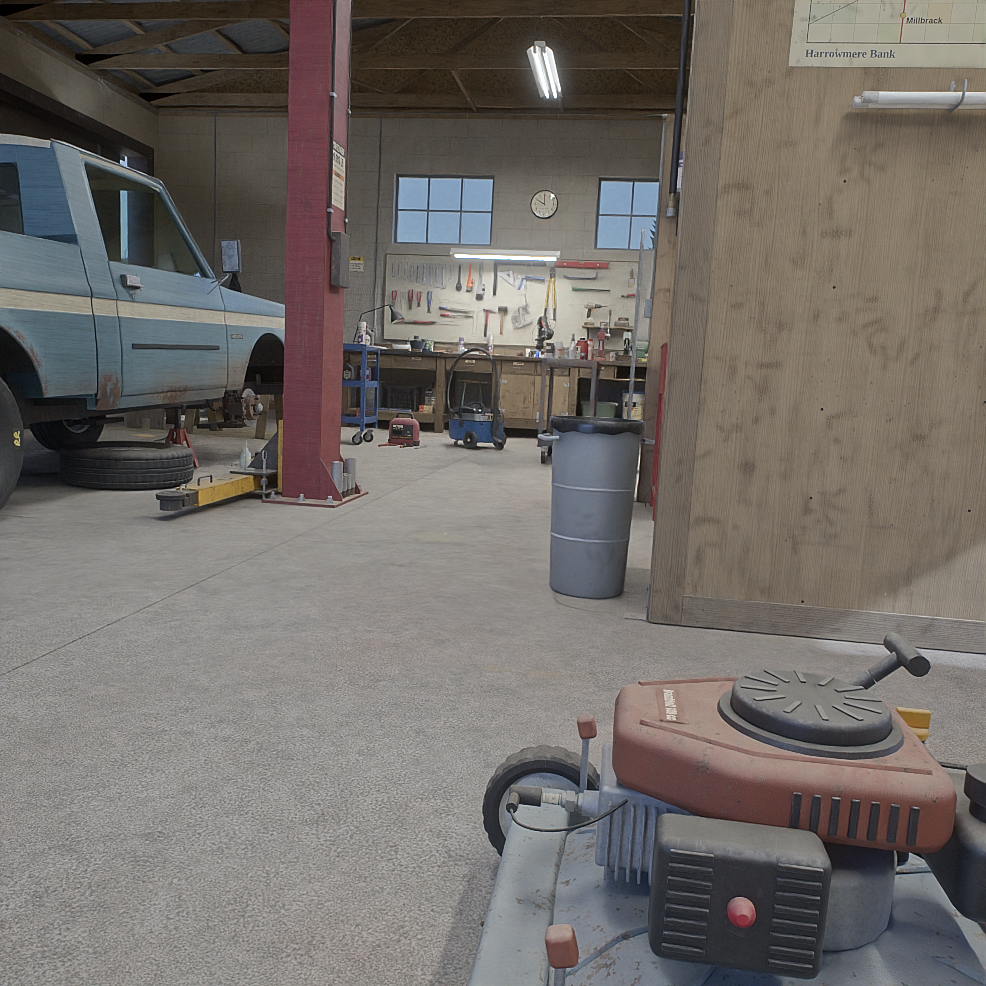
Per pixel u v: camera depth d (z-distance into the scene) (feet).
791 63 7.187
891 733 2.648
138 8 25.093
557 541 8.862
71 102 28.794
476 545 11.197
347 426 32.112
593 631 7.639
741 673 6.724
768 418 7.593
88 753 4.801
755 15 7.185
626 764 2.661
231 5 24.664
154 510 12.516
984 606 7.519
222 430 27.271
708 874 2.257
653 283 15.609
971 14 6.935
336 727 5.320
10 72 25.946
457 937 3.401
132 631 6.967
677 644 7.387
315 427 13.835
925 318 7.288
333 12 12.996
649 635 7.607
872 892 2.567
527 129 31.850
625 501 8.704
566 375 30.575
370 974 3.168
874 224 7.254
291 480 14.017
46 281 11.353
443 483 17.268
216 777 4.602
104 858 3.809
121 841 3.949
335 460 14.637
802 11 7.122
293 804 4.362
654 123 31.140
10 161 12.198
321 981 3.118
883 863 2.622
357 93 32.317
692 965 2.506
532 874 3.021
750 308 7.496
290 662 6.437
